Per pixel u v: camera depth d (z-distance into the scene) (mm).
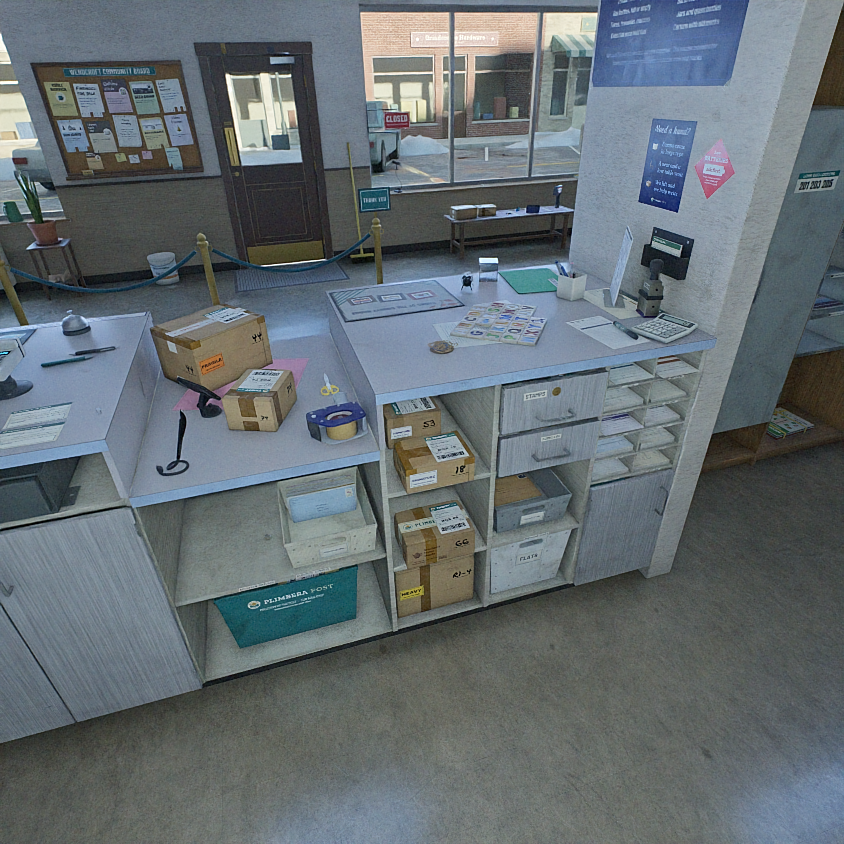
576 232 2347
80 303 5511
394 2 5565
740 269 1618
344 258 6706
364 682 1933
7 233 5587
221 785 1658
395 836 1534
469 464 1667
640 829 1535
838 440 3122
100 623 1560
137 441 1556
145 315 1996
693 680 1910
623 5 1841
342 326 1860
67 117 5255
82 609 1518
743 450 2936
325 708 1856
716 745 1722
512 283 2199
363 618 2045
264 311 5183
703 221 1677
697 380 1801
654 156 1826
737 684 1893
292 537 1861
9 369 1434
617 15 1877
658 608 2172
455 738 1760
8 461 1251
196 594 1666
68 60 5061
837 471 2891
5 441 1290
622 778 1648
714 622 2110
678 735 1751
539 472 2156
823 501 2691
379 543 1833
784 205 2137
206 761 1718
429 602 2045
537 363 1579
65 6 4875
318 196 6283
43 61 5015
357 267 6367
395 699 1877
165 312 5226
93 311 5299
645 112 1832
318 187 6209
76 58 5070
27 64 4993
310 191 6220
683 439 1932
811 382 3192
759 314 2388
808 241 2263
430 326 1840
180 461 1509
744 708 1821
